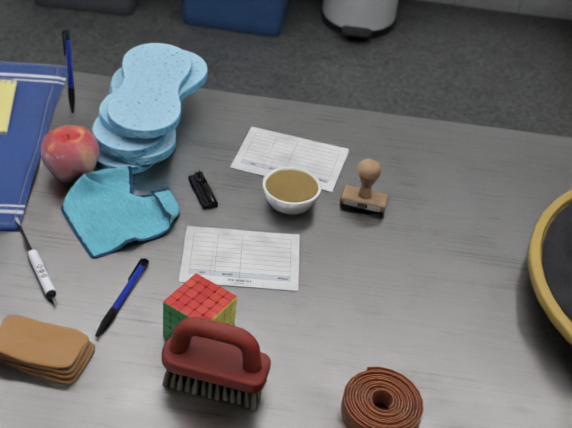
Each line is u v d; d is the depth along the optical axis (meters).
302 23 3.492
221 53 3.319
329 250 1.386
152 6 3.496
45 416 1.152
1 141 1.497
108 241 1.359
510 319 1.318
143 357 1.225
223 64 3.274
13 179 1.437
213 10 3.373
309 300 1.315
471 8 3.652
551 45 3.510
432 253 1.398
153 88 1.499
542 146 1.596
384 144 1.569
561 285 1.301
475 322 1.309
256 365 1.155
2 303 1.271
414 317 1.307
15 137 1.507
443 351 1.269
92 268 1.327
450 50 3.439
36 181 1.443
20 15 3.387
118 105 1.462
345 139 1.570
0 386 1.178
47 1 3.422
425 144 1.577
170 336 1.238
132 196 1.413
